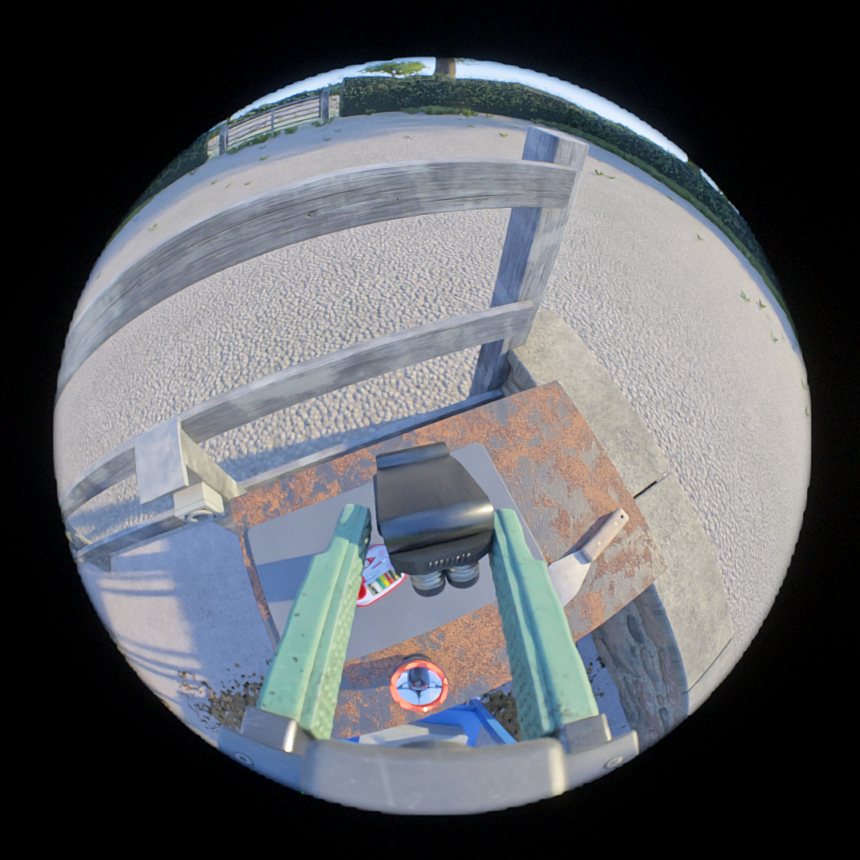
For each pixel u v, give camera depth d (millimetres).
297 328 1600
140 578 941
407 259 1919
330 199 366
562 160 434
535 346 933
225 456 1253
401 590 429
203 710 704
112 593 849
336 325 1616
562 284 1909
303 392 676
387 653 389
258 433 1313
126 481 1142
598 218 2601
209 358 1496
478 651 395
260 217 339
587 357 931
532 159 471
